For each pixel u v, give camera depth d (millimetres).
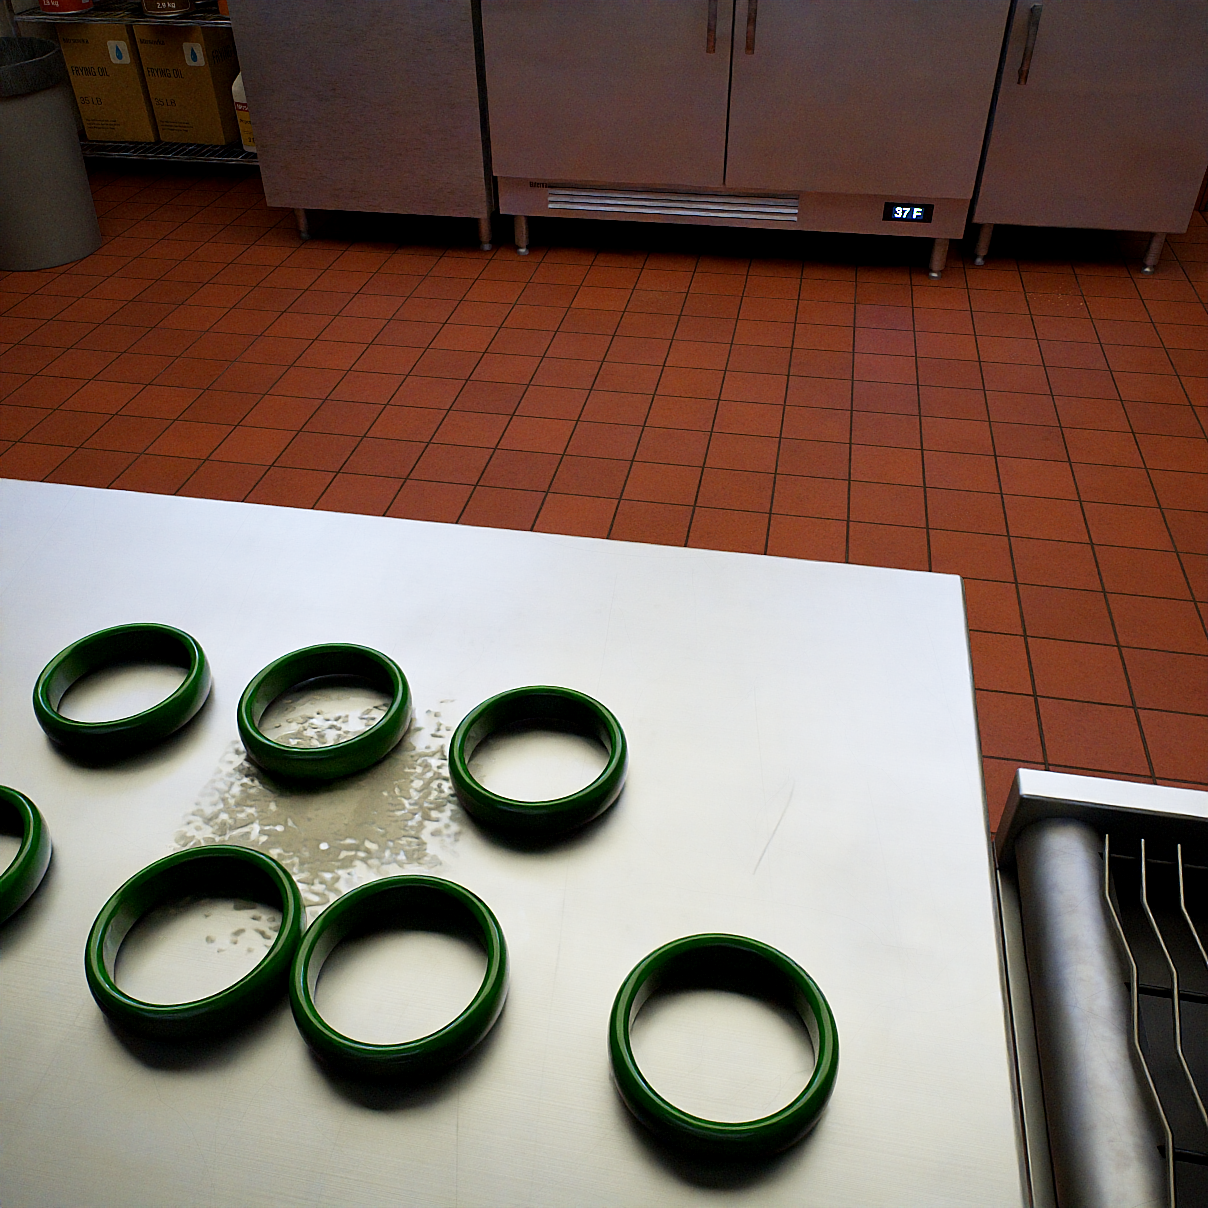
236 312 2997
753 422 2484
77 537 576
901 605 522
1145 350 2740
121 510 596
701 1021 356
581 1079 341
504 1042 351
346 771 436
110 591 540
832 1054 329
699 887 397
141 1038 354
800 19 2698
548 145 3002
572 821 411
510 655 498
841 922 385
